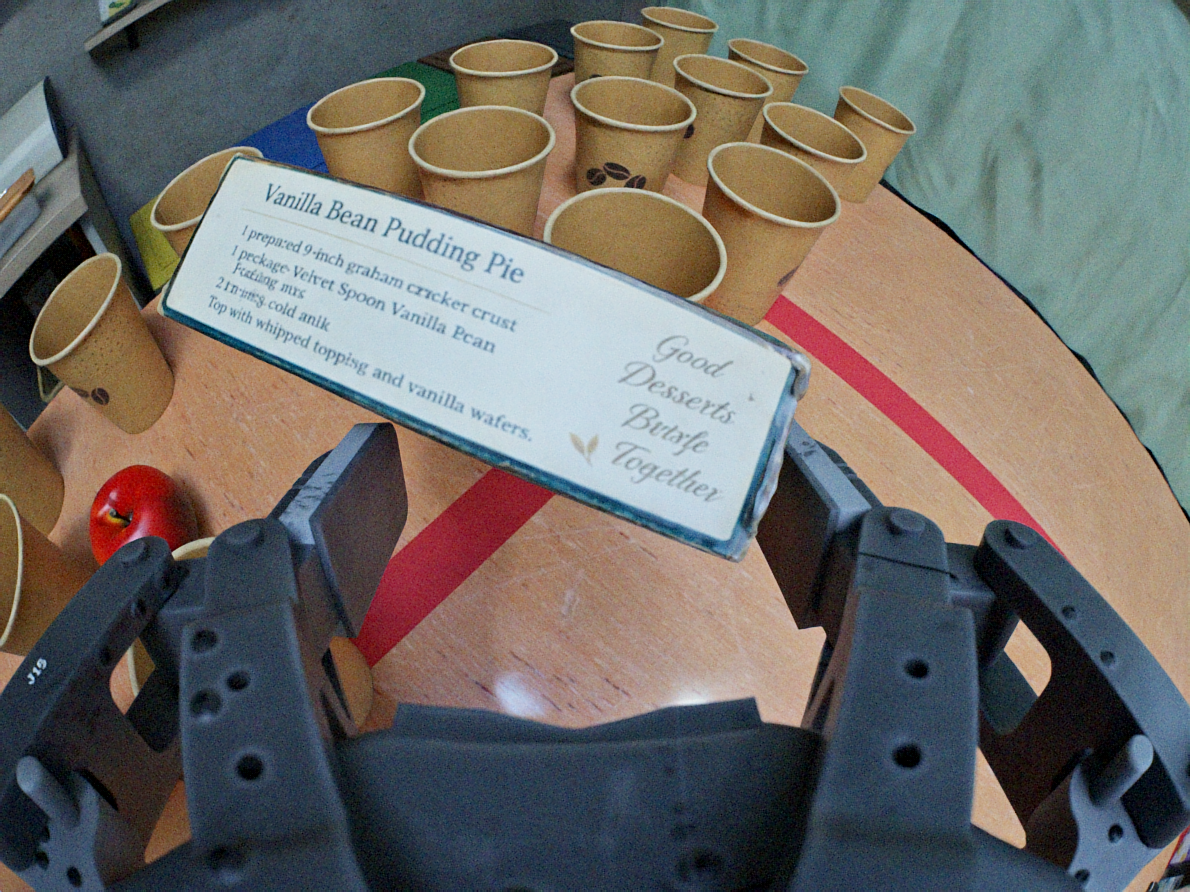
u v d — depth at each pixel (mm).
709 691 261
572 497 77
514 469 76
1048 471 357
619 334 77
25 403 575
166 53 670
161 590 52
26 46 269
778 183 334
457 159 334
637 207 279
